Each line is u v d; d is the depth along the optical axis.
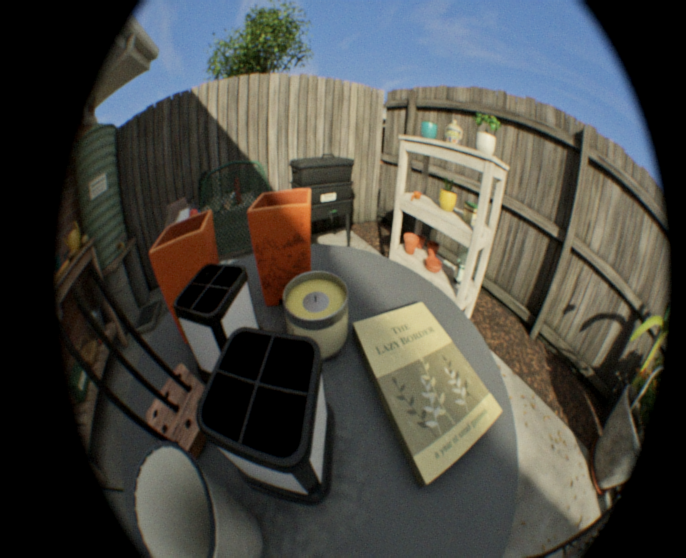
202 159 1.314
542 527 0.246
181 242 0.176
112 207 0.523
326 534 0.104
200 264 0.204
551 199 0.966
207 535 0.059
